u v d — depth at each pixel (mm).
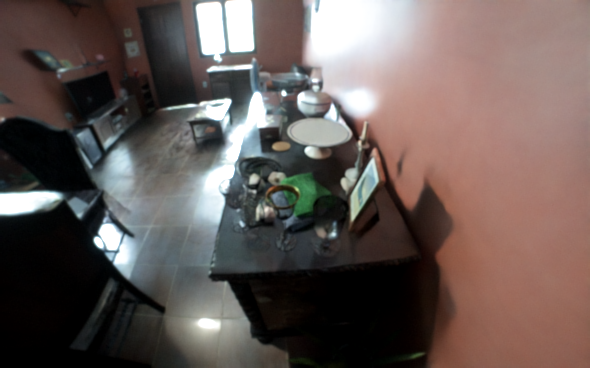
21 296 539
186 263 1591
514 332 345
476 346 434
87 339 732
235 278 560
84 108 2584
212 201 2154
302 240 656
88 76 2607
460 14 434
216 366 1050
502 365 366
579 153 254
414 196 772
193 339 1159
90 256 780
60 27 2383
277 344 1183
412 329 759
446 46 515
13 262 519
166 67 3893
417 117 717
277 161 994
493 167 421
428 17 558
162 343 1107
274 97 1758
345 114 1581
